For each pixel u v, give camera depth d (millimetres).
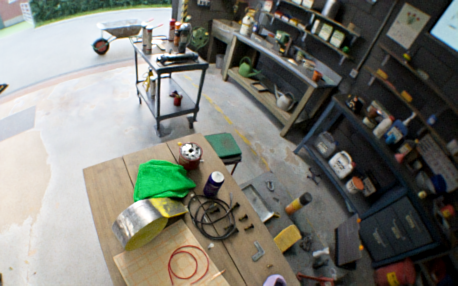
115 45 3577
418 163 891
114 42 3702
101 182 744
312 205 1666
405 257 879
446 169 699
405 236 900
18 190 1480
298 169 1928
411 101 925
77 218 1416
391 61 976
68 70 2836
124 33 2929
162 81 2143
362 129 1195
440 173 763
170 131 2068
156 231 598
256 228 684
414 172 930
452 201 654
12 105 2219
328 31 1356
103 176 761
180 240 637
